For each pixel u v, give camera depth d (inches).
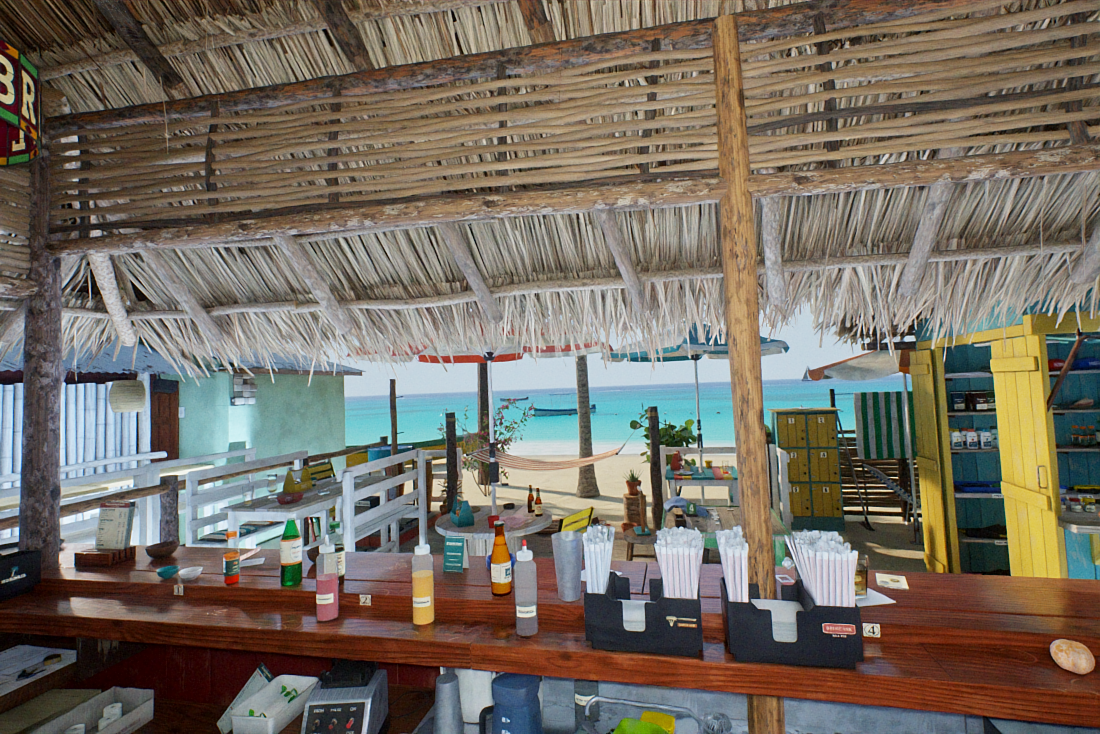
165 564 80.16
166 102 78.62
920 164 55.13
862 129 56.69
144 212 79.28
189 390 248.85
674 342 102.18
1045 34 53.05
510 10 69.28
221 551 85.73
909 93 69.07
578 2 66.08
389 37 73.34
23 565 74.19
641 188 61.46
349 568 74.57
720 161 60.13
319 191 71.50
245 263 105.83
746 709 61.51
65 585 75.35
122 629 63.44
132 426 234.87
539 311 102.78
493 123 76.75
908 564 196.03
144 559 83.21
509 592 63.37
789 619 48.82
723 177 59.72
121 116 80.58
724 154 59.61
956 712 43.79
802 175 57.60
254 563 78.53
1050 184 76.00
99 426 222.01
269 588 68.04
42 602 71.17
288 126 73.81
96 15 76.86
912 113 71.43
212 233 74.81
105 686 83.77
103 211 80.17
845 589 46.75
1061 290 92.61
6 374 197.82
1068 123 53.48
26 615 66.87
